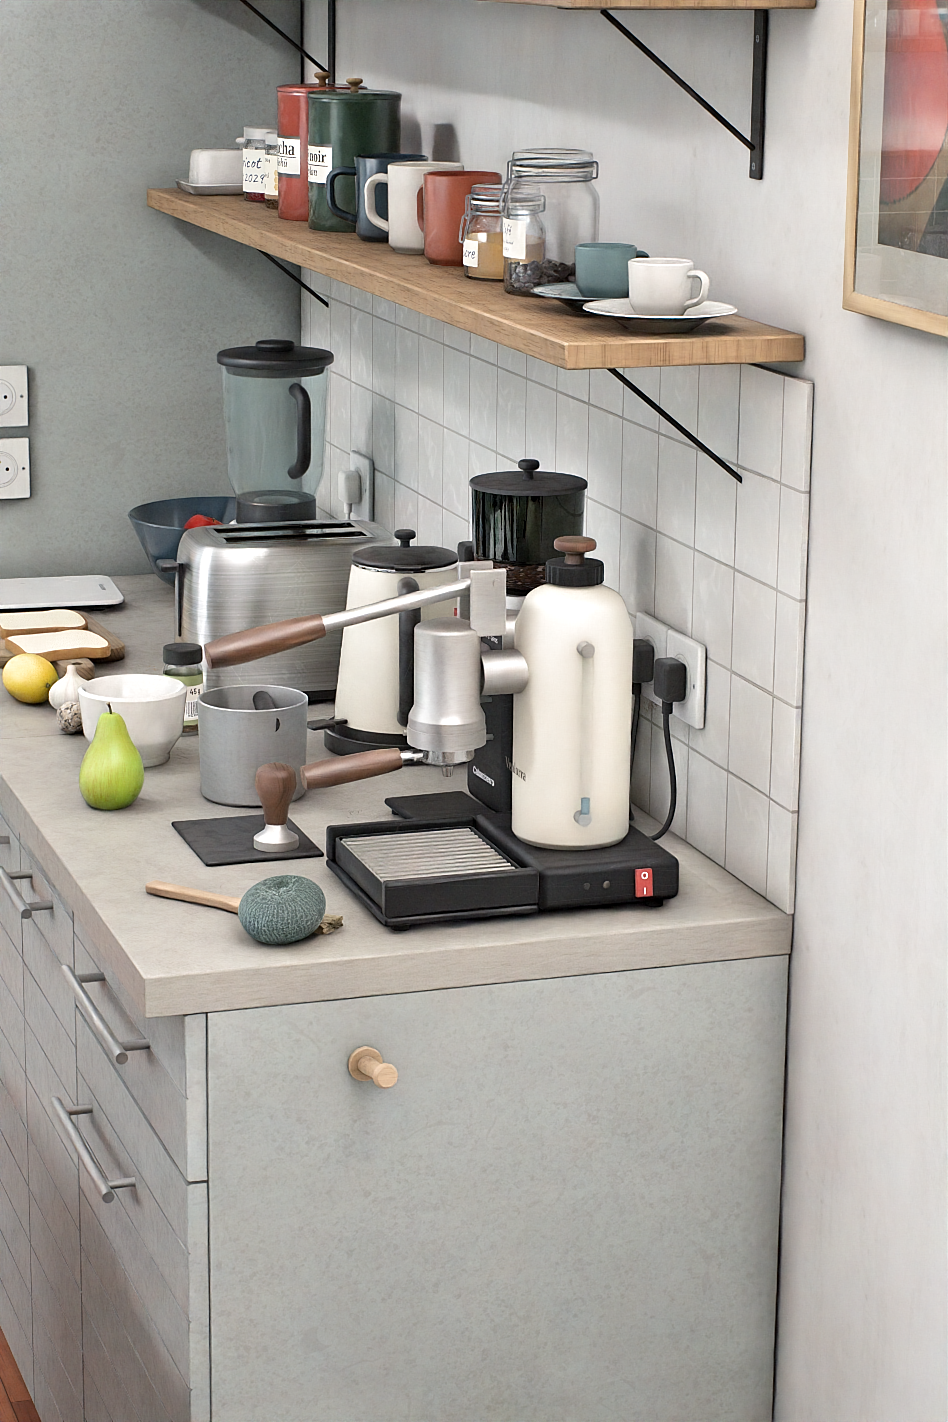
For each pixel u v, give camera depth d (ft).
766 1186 9.784
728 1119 9.683
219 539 12.037
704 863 10.101
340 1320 9.419
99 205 14.008
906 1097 8.925
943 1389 8.825
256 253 14.288
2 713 11.912
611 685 9.558
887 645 8.842
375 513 13.485
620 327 9.341
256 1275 9.294
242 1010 9.079
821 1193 9.539
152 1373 9.827
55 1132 11.192
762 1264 9.846
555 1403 9.726
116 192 14.019
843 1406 9.491
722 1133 9.688
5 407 14.049
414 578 11.170
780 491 9.409
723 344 9.134
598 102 10.699
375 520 13.492
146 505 14.186
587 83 10.787
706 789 10.127
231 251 14.249
